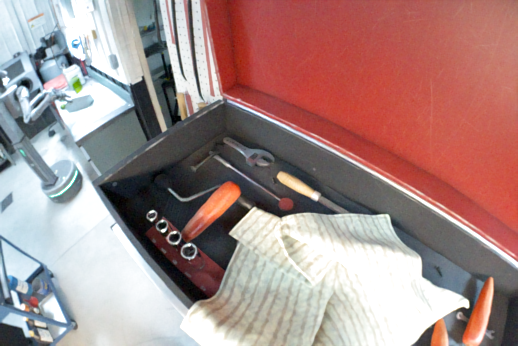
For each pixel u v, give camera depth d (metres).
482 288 0.288
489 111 0.221
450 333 0.264
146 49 3.166
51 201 2.004
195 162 0.532
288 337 0.243
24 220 1.792
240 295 0.318
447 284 0.329
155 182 0.452
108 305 1.394
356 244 0.352
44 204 1.968
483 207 0.314
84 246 1.705
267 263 0.356
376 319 0.289
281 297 0.317
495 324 0.249
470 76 0.215
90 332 1.217
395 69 0.294
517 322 0.214
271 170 0.519
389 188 0.382
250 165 0.524
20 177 2.226
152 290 1.526
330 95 0.417
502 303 0.273
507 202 0.265
